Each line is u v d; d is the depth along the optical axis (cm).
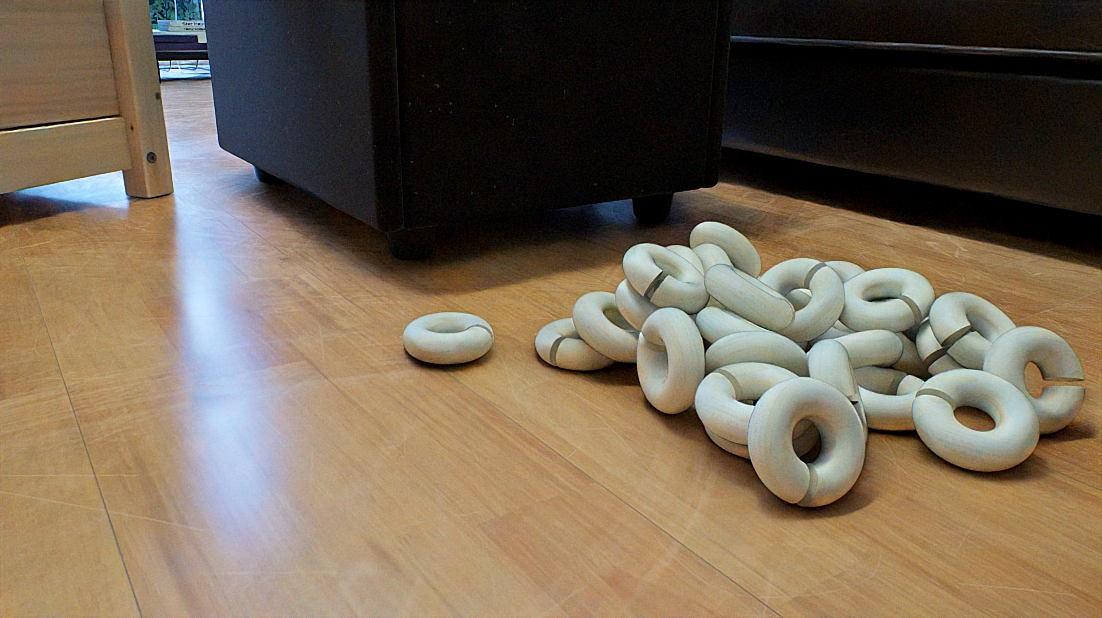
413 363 51.2
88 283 64.9
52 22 82.0
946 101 79.8
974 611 30.6
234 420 43.8
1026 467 40.4
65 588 31.0
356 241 77.8
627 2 72.9
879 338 44.8
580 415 44.9
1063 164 72.2
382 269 69.6
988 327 47.3
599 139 75.5
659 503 37.0
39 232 79.2
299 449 41.0
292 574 32.0
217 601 30.5
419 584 31.5
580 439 42.4
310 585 31.4
